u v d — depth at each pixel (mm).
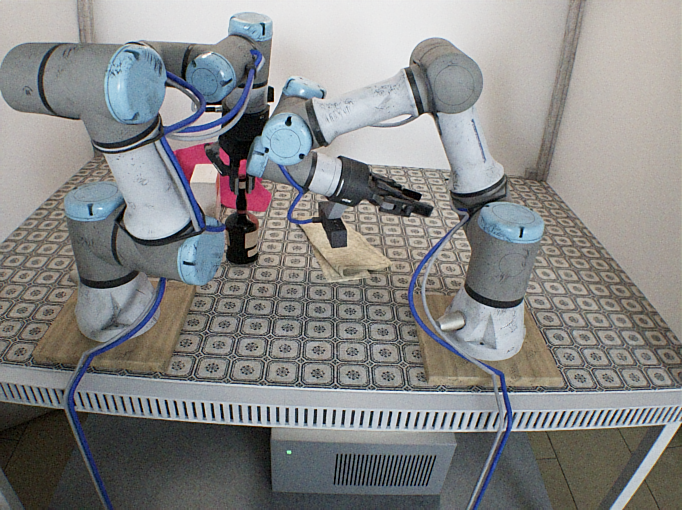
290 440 1116
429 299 849
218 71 600
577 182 1231
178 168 525
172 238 585
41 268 879
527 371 708
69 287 836
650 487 1498
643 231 942
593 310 878
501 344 712
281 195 1207
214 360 714
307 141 612
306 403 662
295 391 679
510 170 1435
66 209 626
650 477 1534
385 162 1423
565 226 1172
